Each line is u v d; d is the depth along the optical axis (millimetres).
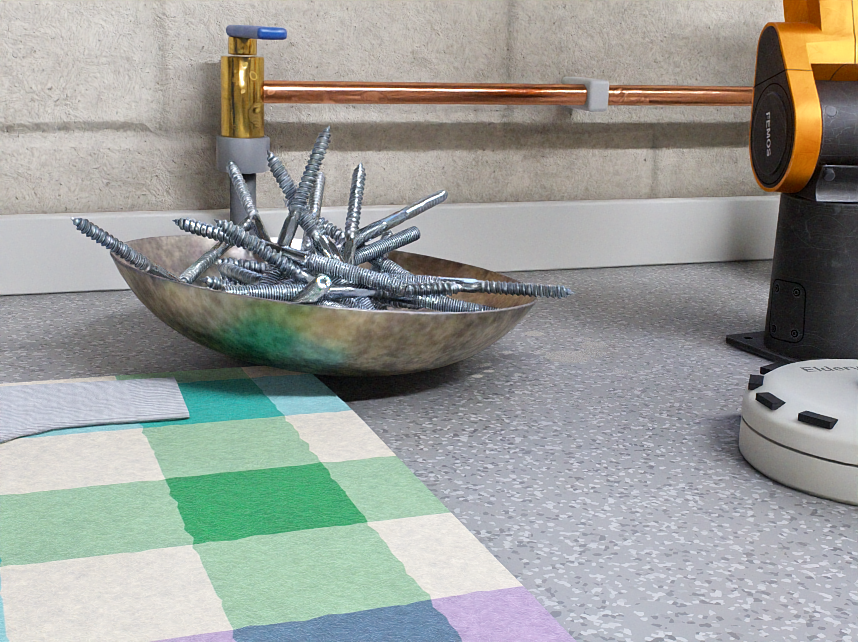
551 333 726
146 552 407
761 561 423
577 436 546
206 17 797
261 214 824
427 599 379
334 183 854
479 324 570
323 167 848
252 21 808
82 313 739
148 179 808
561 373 644
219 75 809
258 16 809
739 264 959
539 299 815
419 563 404
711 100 896
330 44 830
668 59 925
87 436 514
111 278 798
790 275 665
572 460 516
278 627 359
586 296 829
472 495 474
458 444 531
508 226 891
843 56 651
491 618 368
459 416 569
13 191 779
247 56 773
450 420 562
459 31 861
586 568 414
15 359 638
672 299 828
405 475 481
